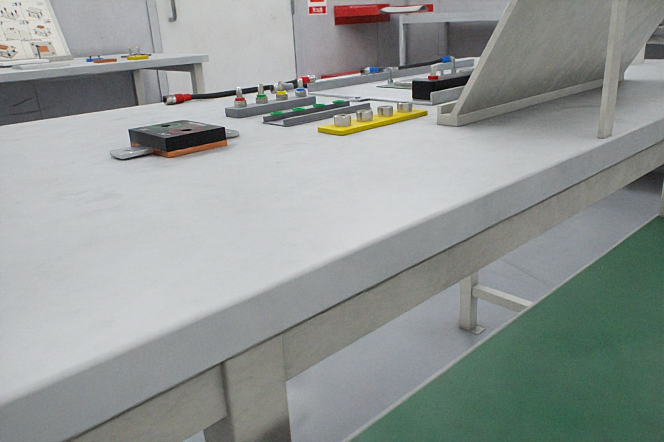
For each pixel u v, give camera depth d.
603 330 0.221
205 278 0.284
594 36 0.720
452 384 0.194
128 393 0.233
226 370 0.306
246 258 0.306
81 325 0.246
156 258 0.312
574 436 0.168
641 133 0.582
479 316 1.791
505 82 0.640
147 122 0.759
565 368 0.199
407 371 1.536
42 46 2.434
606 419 0.174
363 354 1.624
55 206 0.415
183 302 0.261
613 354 0.206
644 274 0.264
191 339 0.249
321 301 0.302
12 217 0.395
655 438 0.165
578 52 0.722
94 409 0.224
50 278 0.294
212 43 3.145
